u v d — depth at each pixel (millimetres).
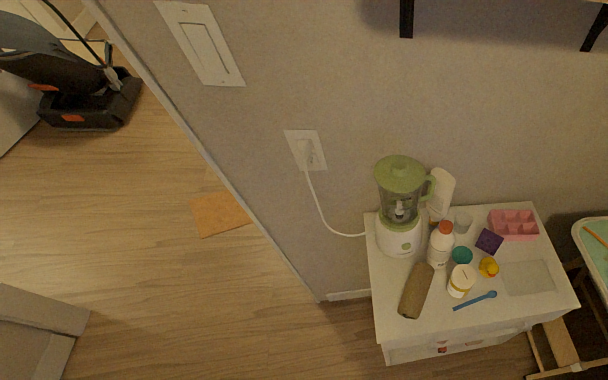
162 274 1366
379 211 663
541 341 1492
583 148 808
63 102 1671
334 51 469
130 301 1285
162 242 1445
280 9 408
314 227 877
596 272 788
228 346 1255
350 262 1126
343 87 523
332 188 745
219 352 1238
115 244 1403
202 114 514
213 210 1577
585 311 1623
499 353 1425
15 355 992
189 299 1328
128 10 378
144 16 386
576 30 518
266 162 633
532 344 1358
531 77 582
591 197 1060
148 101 1920
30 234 1365
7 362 969
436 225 826
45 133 1665
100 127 1718
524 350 1453
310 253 1006
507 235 803
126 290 1305
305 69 484
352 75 508
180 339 1240
